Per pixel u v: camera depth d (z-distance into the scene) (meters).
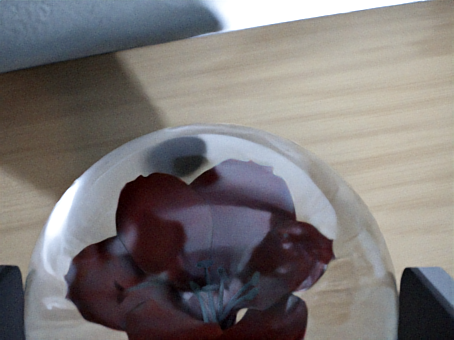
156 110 0.155
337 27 0.152
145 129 0.156
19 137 0.154
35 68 0.150
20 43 0.091
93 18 0.090
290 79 0.155
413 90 0.158
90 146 0.156
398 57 0.156
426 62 0.156
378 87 0.157
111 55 0.150
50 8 0.088
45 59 0.096
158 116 0.155
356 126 0.159
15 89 0.151
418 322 0.106
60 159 0.156
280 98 0.156
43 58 0.095
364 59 0.155
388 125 0.160
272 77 0.155
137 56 0.151
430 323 0.100
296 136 0.159
